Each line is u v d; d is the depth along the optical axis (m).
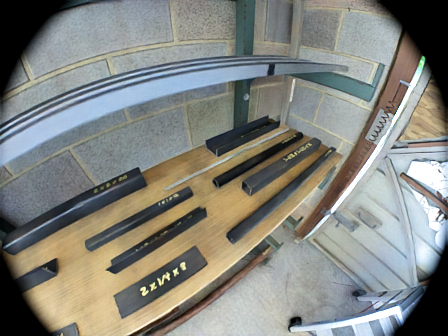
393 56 0.387
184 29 0.383
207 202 0.421
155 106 0.477
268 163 0.533
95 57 0.298
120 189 0.410
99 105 0.115
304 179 0.441
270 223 0.372
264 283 1.108
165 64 0.331
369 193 0.765
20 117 0.171
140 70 0.292
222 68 0.168
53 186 0.382
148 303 0.244
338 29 0.504
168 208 0.399
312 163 0.495
